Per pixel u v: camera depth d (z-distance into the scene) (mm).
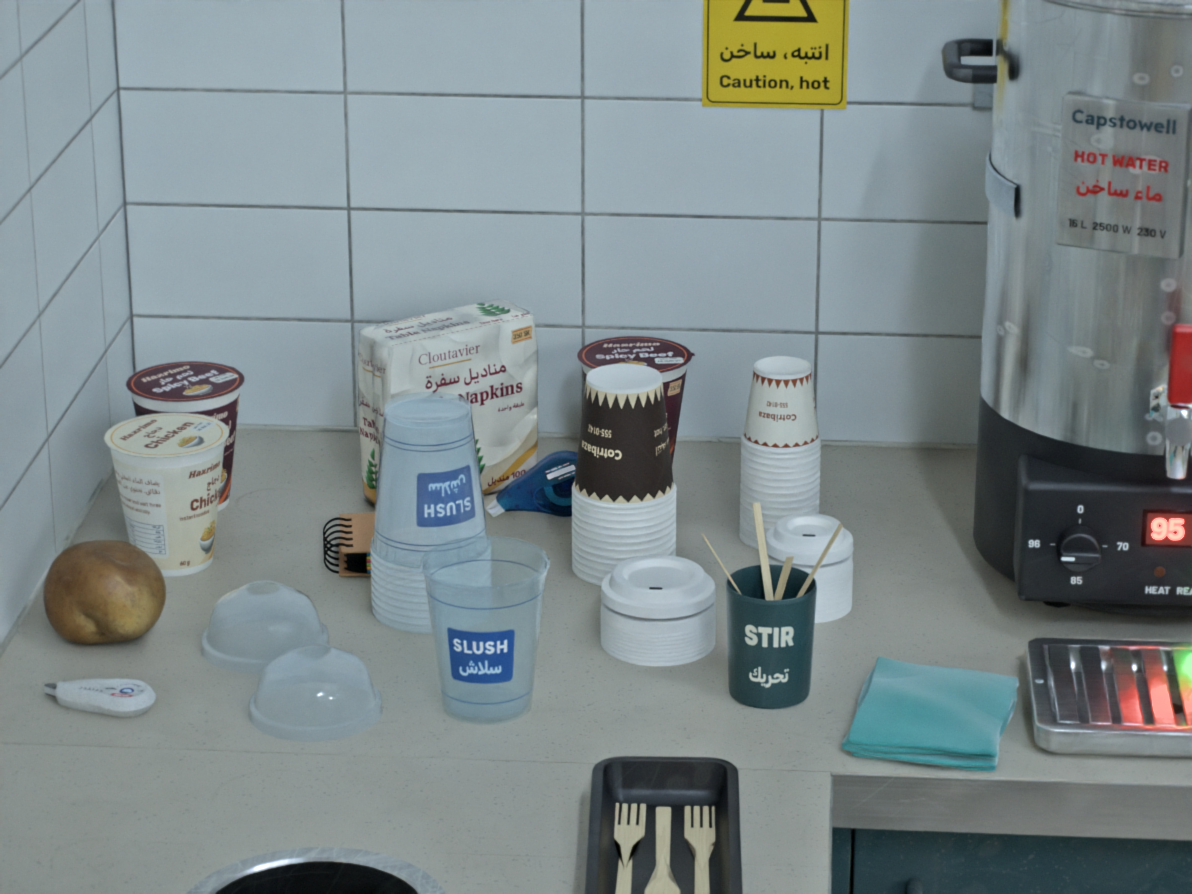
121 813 2059
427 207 2635
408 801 2075
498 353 2531
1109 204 2204
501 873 1984
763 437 2437
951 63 2270
